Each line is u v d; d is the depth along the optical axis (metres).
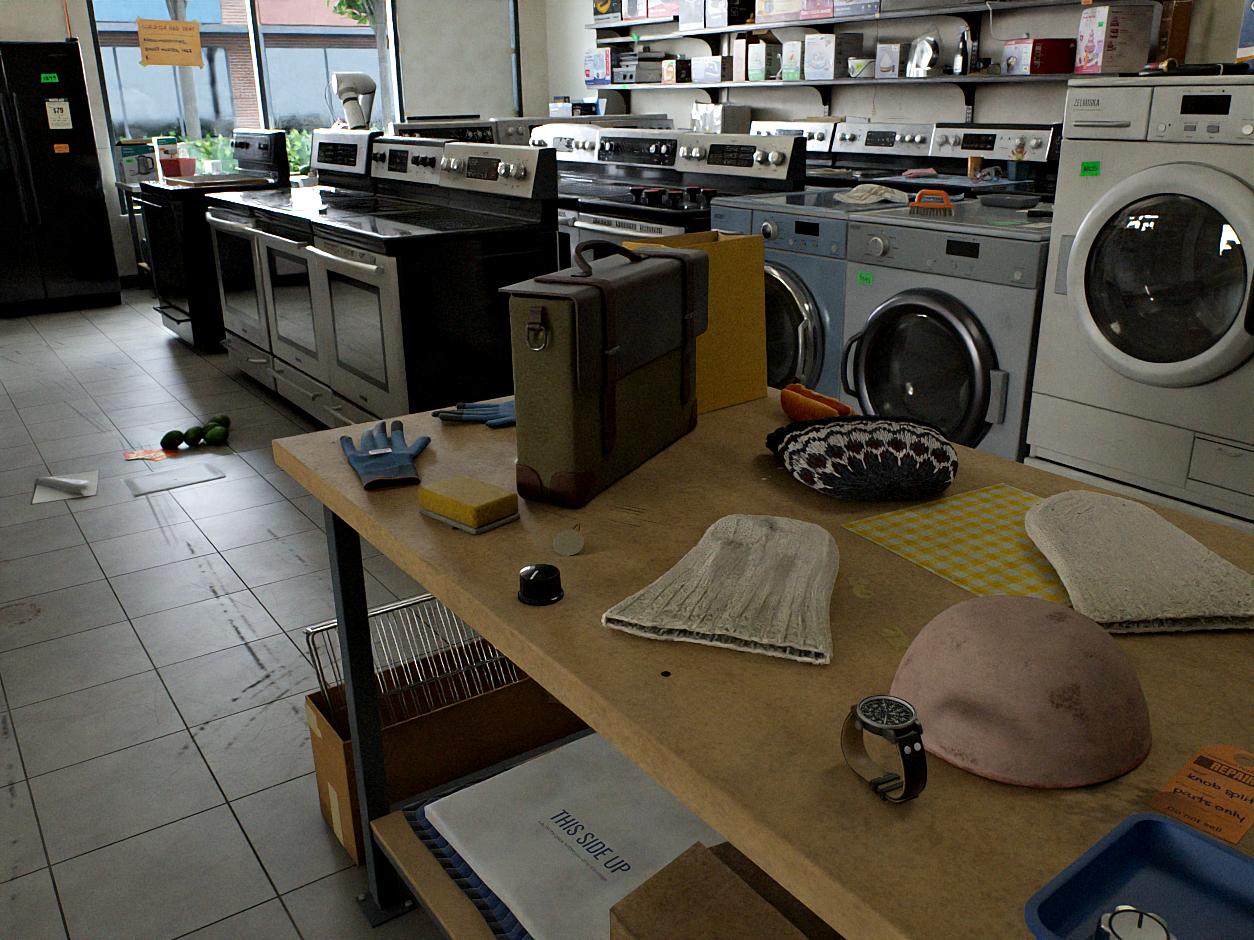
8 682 2.600
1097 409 2.755
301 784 2.198
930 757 0.807
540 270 3.803
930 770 0.791
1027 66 5.627
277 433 4.528
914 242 3.103
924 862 0.696
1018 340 2.889
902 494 1.283
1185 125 2.409
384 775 1.766
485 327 3.741
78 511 3.692
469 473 1.434
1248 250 2.314
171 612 2.949
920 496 1.285
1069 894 0.637
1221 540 1.185
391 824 1.763
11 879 1.934
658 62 8.532
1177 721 0.847
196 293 5.819
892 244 3.172
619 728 0.874
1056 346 2.814
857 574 1.116
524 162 3.746
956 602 1.051
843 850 0.709
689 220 4.139
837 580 1.103
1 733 2.388
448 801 1.769
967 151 5.615
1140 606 0.991
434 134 6.974
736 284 1.676
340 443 1.567
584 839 1.673
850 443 1.329
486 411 1.681
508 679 2.286
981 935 0.635
